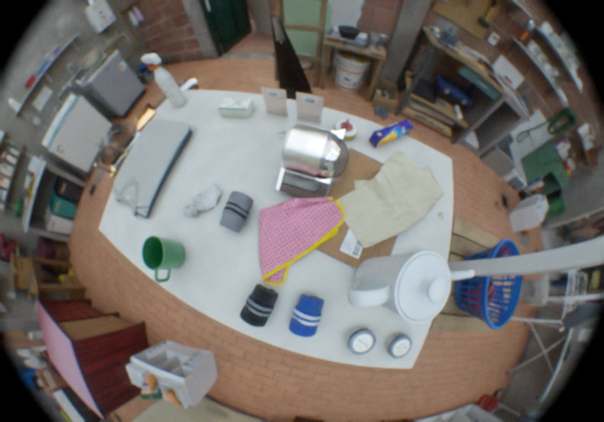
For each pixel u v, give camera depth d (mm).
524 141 927
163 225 440
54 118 680
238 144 501
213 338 992
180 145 480
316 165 371
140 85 1581
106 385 325
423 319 177
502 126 880
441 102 1132
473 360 770
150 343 940
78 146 1074
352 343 328
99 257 1136
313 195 421
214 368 893
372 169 465
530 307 765
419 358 884
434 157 481
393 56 1164
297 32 1294
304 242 403
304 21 1149
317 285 395
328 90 1548
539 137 685
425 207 420
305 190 424
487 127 1115
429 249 405
